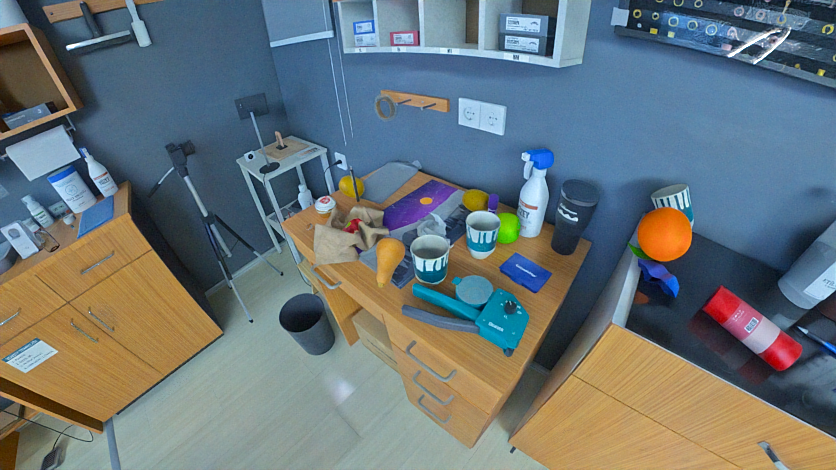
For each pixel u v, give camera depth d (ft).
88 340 2.482
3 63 1.631
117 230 2.513
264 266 5.924
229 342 4.437
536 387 3.864
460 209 2.804
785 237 1.288
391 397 3.849
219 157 4.487
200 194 4.452
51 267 1.990
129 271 2.763
